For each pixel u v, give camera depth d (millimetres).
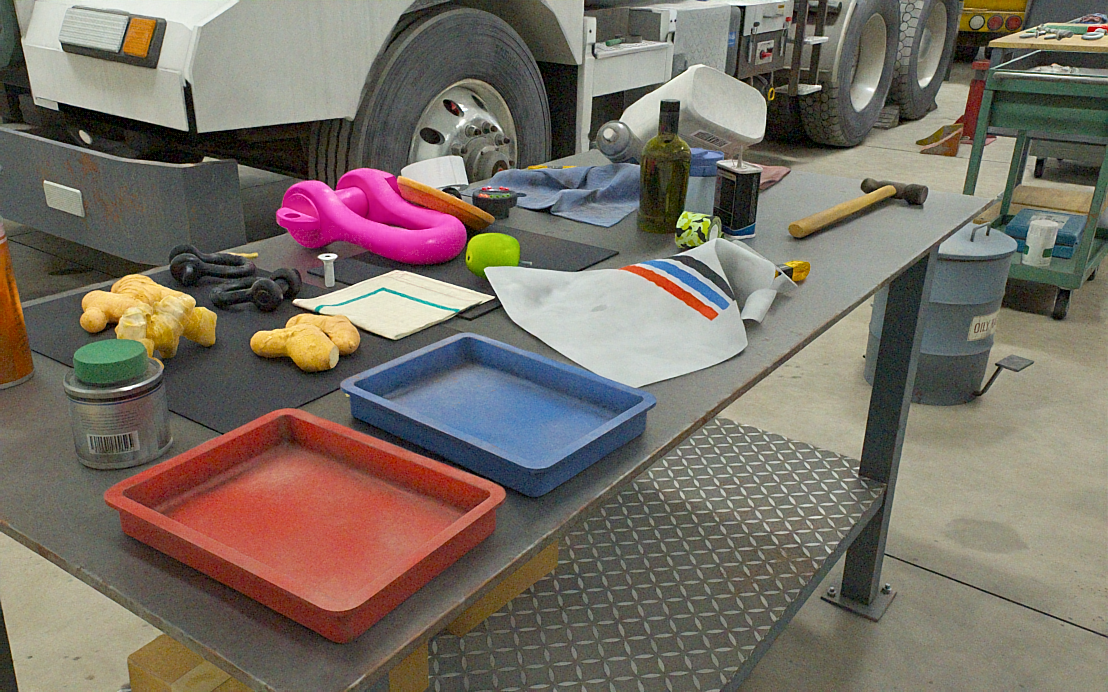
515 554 749
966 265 2798
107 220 2702
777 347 1138
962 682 1888
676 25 4304
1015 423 2882
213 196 2612
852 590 2080
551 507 811
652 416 968
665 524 1801
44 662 1890
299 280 1229
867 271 1403
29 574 2134
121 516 757
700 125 1792
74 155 2695
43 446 891
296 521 778
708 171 1584
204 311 1086
